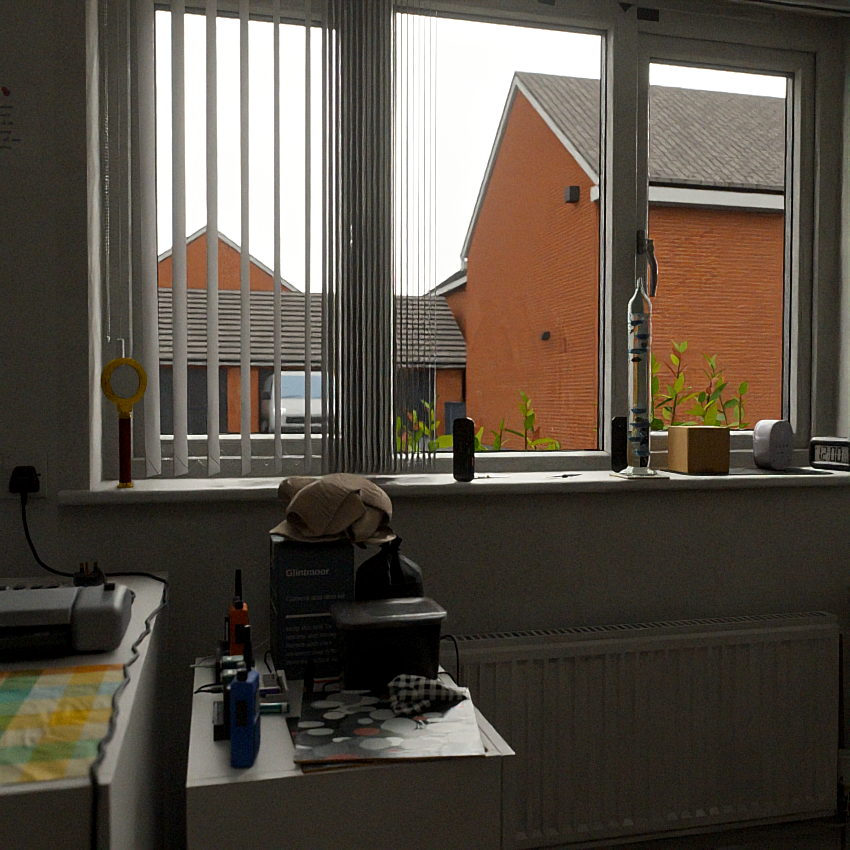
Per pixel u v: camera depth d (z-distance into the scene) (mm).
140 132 1638
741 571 1905
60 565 1563
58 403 1555
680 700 1785
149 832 1230
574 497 1804
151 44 1705
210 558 1627
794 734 1862
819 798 1877
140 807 1087
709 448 1933
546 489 1751
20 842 682
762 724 1836
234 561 1638
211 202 1699
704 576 1883
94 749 762
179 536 1612
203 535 1623
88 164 1575
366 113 1753
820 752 1880
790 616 1874
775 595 1928
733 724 1821
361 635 1252
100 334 1729
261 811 1021
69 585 1446
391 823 1060
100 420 1723
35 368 1544
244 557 1642
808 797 1873
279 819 1027
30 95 1529
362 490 1415
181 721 1622
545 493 1788
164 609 1553
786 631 1843
